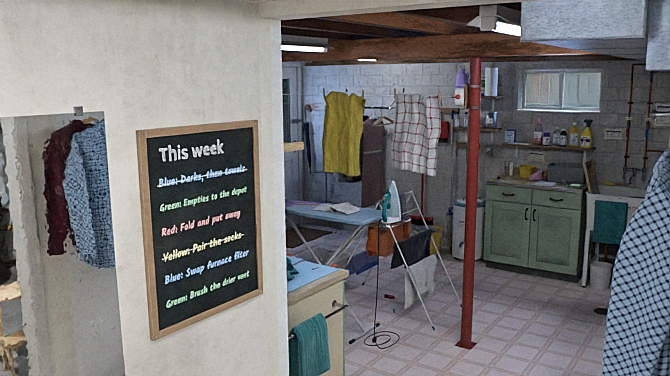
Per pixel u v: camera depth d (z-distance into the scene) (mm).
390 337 4268
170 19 1745
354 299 5028
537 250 5468
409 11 2535
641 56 2781
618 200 4943
